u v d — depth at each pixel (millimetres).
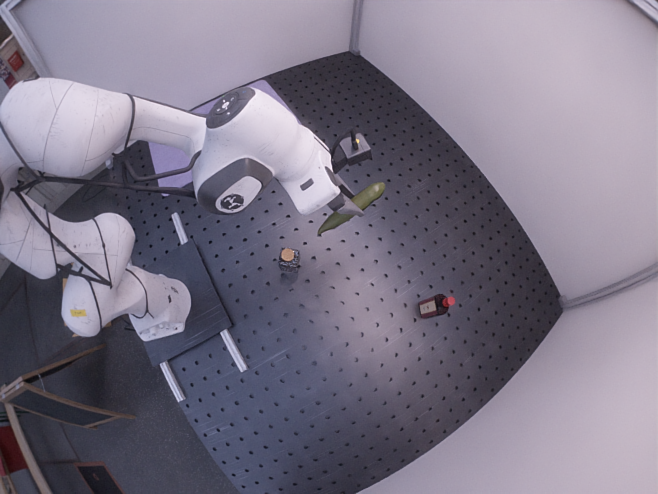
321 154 379
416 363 697
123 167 279
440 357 701
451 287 773
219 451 591
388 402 659
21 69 1231
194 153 362
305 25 929
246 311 743
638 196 309
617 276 456
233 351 687
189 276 746
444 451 545
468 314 744
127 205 856
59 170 188
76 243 323
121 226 414
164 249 801
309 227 833
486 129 796
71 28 339
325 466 588
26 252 222
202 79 923
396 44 919
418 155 939
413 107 1031
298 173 378
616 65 200
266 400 658
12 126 106
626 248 400
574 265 653
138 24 537
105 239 381
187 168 316
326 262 796
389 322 738
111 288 399
